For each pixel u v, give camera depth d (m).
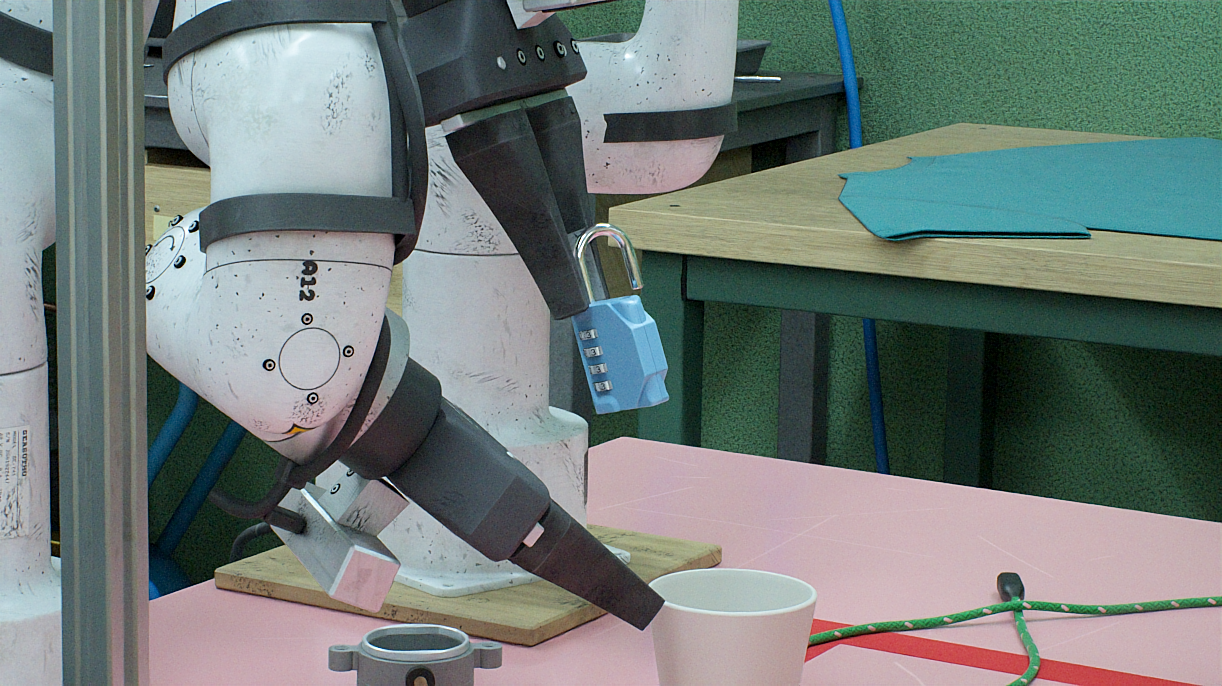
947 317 2.334
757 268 2.405
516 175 1.328
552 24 1.385
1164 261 2.223
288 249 1.188
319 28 1.187
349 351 1.208
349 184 1.192
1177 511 3.050
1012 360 3.110
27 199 1.259
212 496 1.306
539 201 1.335
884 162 2.758
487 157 1.323
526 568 1.305
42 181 1.277
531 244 1.346
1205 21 2.959
